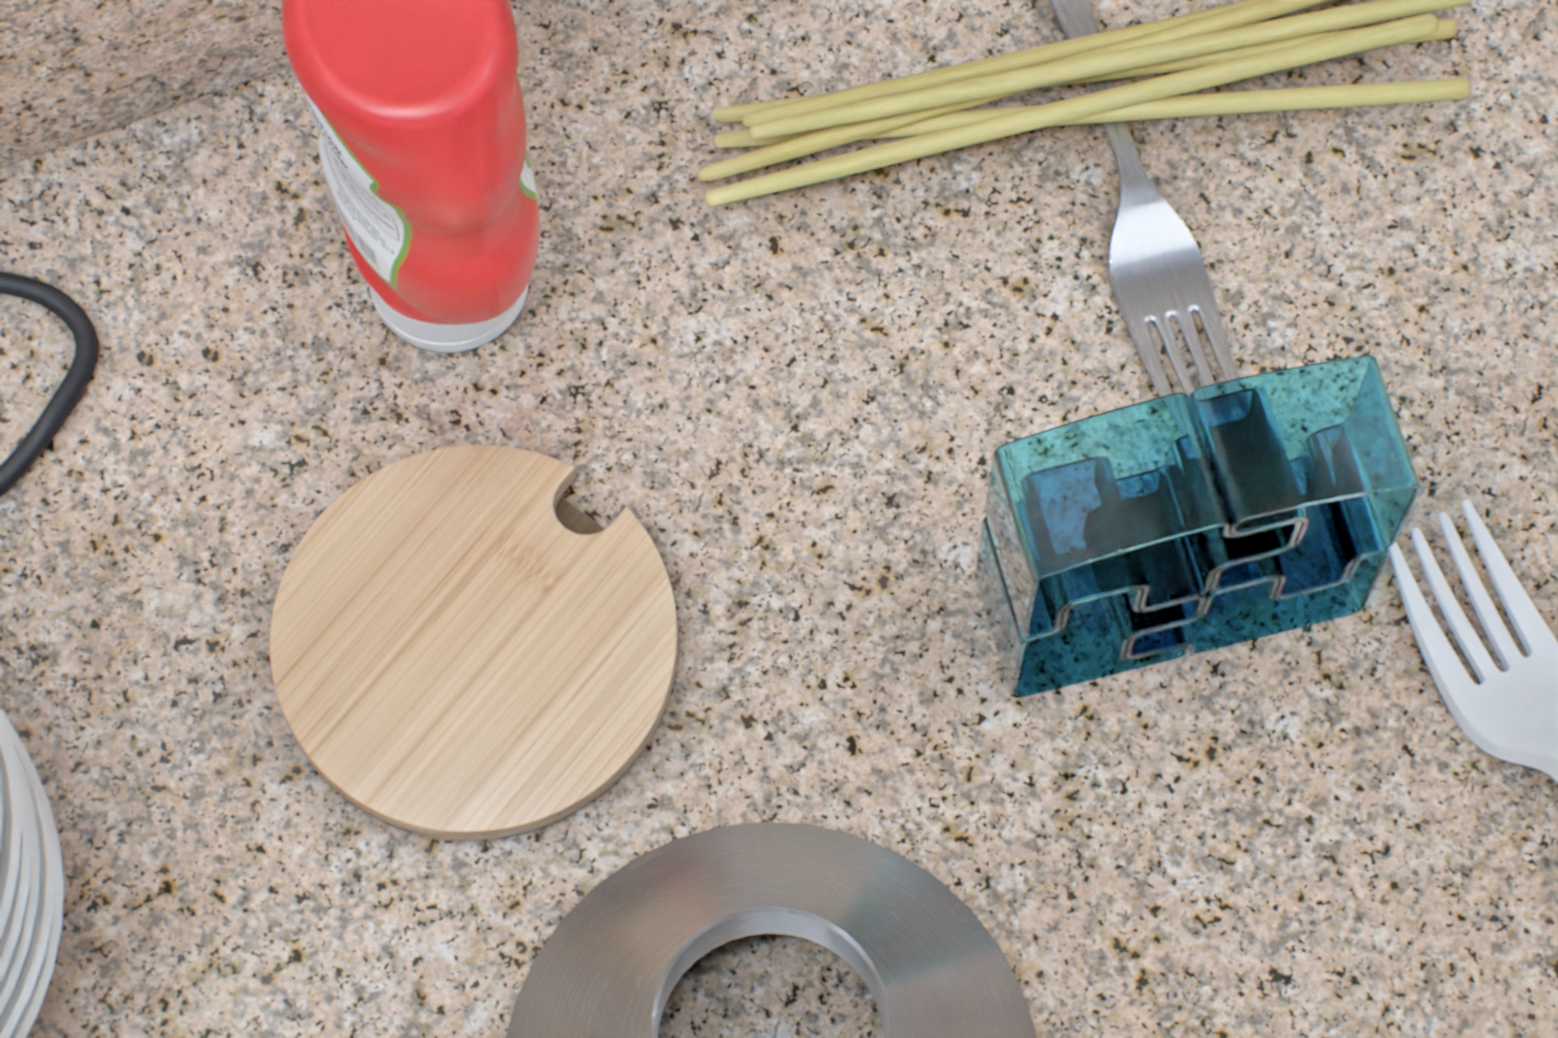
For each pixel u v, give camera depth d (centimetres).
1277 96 98.9
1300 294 98.8
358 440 97.2
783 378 97.9
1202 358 97.6
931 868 92.9
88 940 92.2
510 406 97.6
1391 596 95.6
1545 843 93.2
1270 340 98.3
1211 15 99.6
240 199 99.8
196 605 95.5
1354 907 92.6
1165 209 98.8
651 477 96.8
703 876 90.5
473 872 92.9
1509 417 97.5
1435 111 100.8
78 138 100.2
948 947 90.2
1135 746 94.1
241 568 95.9
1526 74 101.2
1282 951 92.1
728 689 94.7
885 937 88.7
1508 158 100.3
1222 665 94.9
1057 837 93.2
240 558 96.0
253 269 99.1
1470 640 94.4
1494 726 93.8
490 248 89.9
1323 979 91.9
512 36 84.9
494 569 94.5
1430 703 94.5
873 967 84.4
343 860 93.0
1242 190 99.9
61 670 94.9
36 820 84.2
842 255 99.2
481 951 92.1
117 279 99.0
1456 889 92.7
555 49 101.5
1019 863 93.0
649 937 88.9
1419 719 94.4
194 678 94.8
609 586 94.3
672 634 93.9
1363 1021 91.5
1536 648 94.5
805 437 97.3
